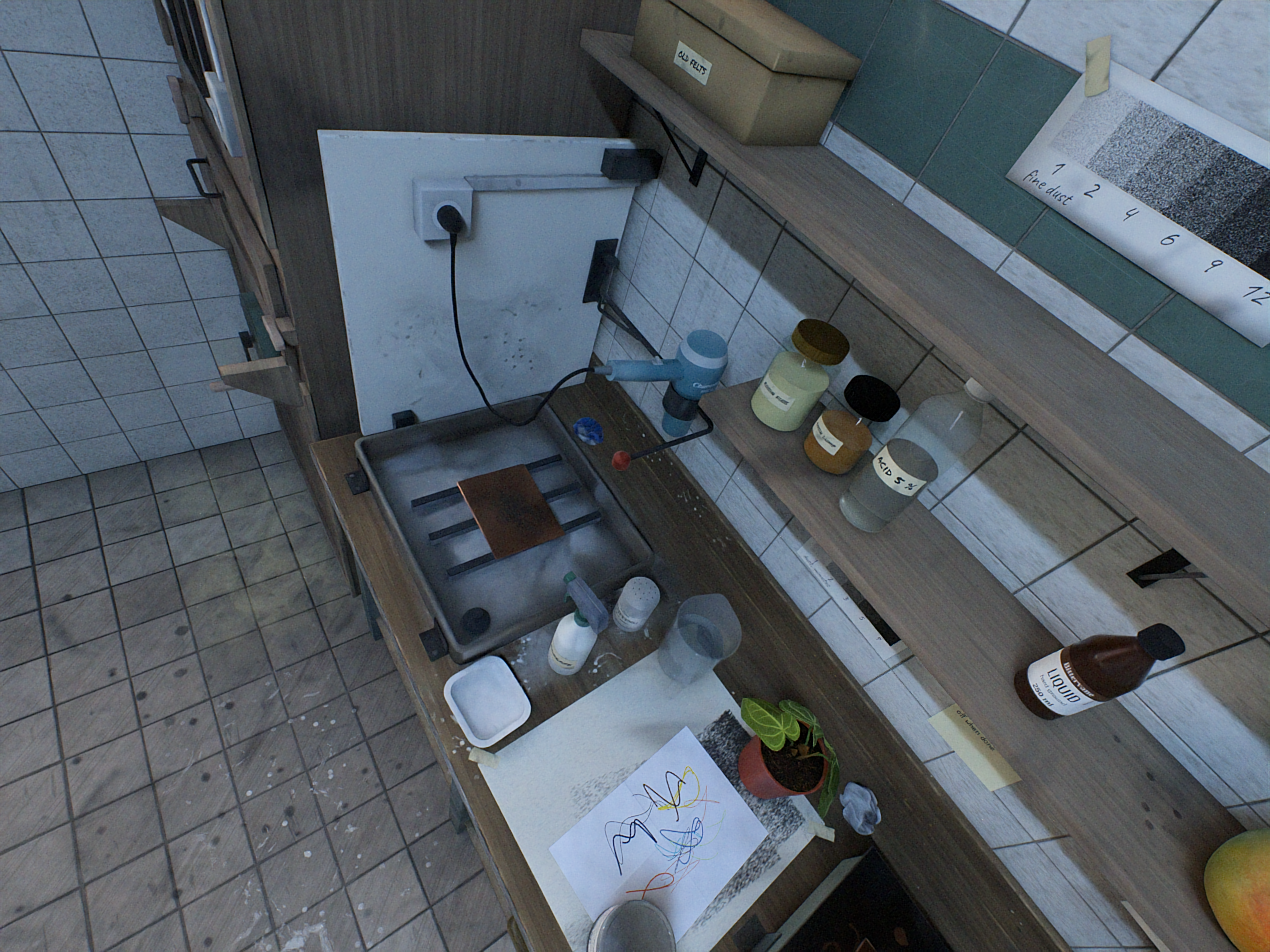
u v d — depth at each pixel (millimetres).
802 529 1063
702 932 833
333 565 1934
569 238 1117
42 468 1800
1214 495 493
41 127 1249
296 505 2032
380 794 1579
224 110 795
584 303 1276
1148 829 616
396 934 1411
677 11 726
